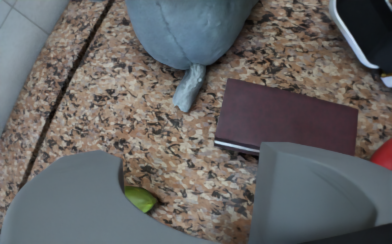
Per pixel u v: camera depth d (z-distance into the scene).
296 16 0.328
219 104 0.329
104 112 0.380
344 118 0.239
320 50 0.307
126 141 0.356
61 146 0.390
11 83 0.442
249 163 0.300
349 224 0.060
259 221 0.112
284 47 0.322
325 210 0.071
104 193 0.056
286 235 0.089
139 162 0.342
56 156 0.388
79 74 0.416
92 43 0.426
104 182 0.061
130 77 0.381
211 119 0.327
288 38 0.323
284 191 0.089
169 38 0.281
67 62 0.433
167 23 0.270
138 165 0.342
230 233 0.287
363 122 0.271
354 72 0.287
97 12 0.444
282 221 0.091
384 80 0.256
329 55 0.302
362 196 0.055
